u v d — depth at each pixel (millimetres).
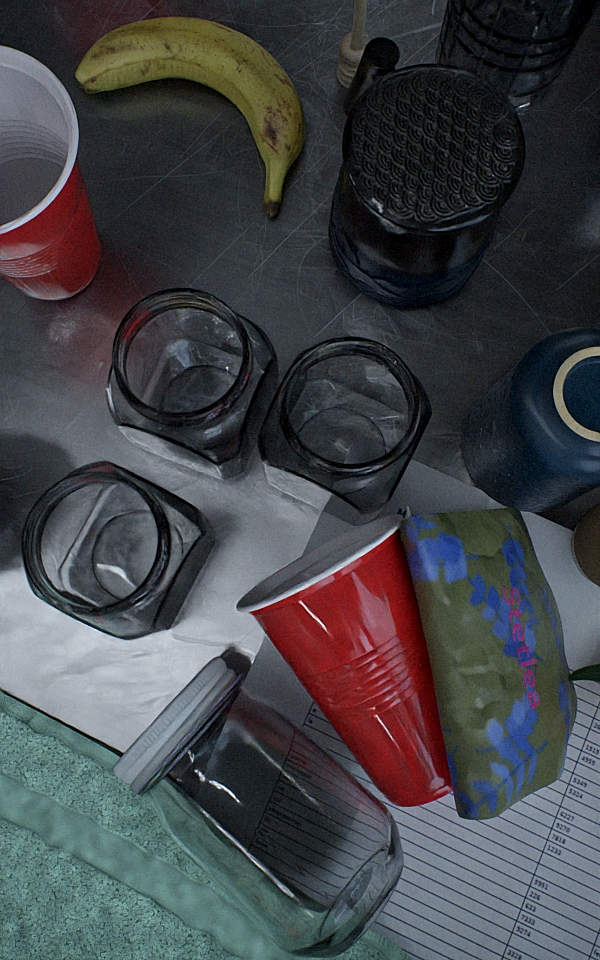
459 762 341
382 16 495
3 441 450
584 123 483
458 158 368
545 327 461
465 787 338
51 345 459
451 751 344
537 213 473
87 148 480
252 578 437
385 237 388
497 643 353
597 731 423
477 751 337
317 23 494
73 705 425
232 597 435
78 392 454
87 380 456
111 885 406
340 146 480
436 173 366
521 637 366
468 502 443
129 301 464
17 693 426
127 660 429
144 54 463
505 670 352
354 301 464
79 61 490
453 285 438
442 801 417
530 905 408
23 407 453
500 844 413
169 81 487
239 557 439
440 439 450
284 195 475
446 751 348
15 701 422
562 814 416
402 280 420
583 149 480
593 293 464
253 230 471
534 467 366
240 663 429
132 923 403
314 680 367
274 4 496
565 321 462
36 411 453
